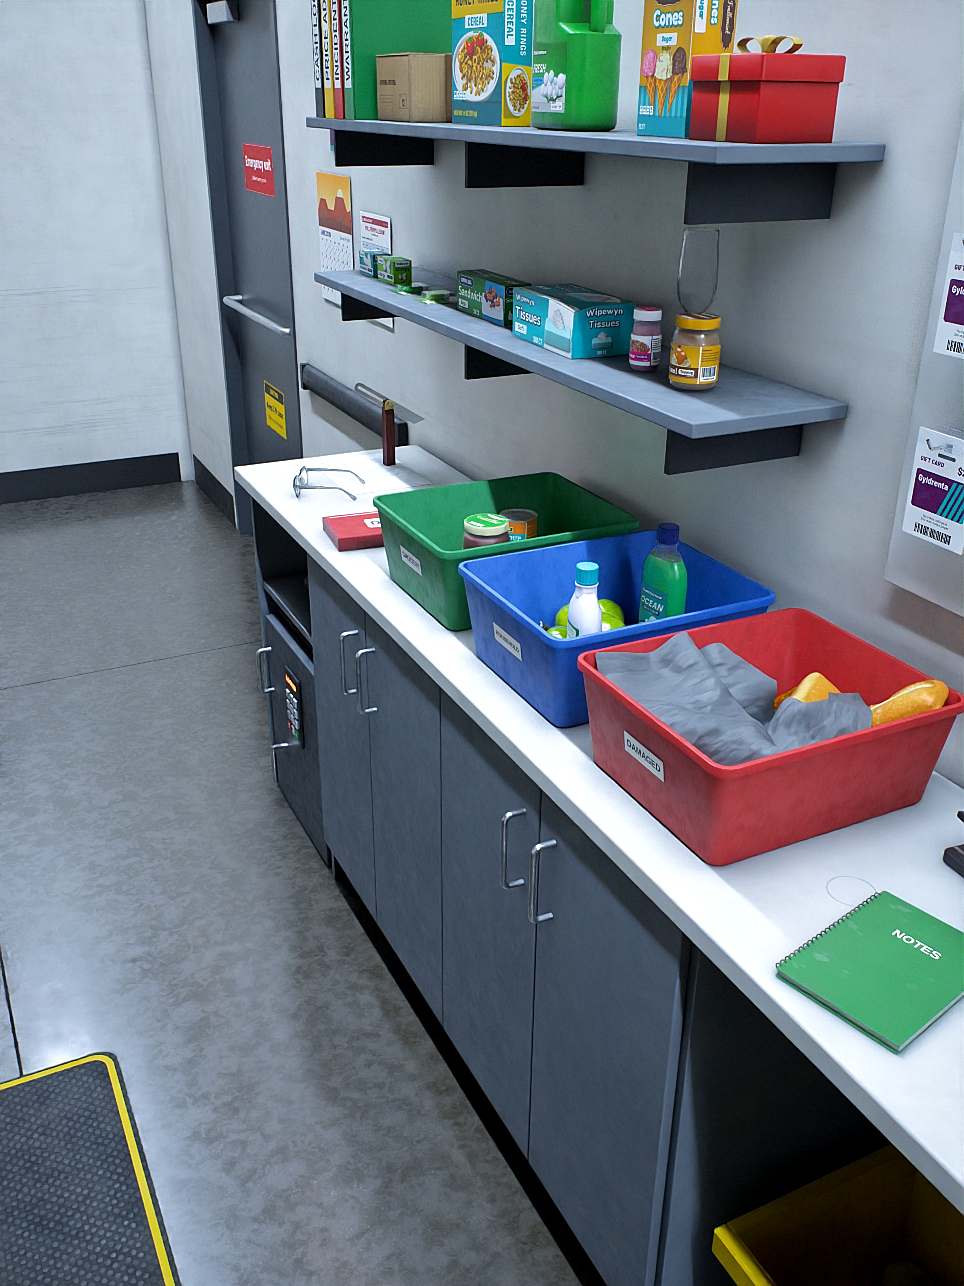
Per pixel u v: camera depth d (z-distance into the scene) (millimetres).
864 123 1533
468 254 2637
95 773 3316
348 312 2745
